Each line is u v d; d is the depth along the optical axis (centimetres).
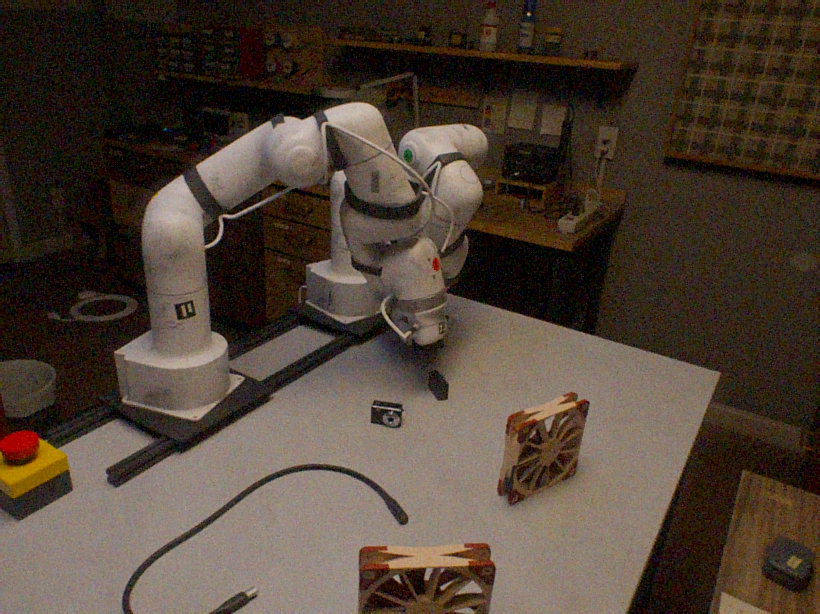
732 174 225.7
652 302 255.1
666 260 247.1
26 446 74.7
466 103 268.1
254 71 301.4
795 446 242.6
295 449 89.8
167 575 68.7
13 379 204.5
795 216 219.6
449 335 125.1
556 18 240.3
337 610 65.9
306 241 261.4
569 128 226.3
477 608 61.9
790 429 241.8
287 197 259.2
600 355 121.0
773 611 82.5
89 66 378.0
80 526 74.4
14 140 353.4
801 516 99.4
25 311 314.3
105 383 259.3
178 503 78.8
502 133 265.0
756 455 239.6
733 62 209.5
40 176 370.6
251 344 115.1
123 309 322.4
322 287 122.9
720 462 234.4
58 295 333.3
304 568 70.7
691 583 181.8
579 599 68.9
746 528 96.3
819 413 222.9
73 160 384.8
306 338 120.5
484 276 292.1
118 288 345.6
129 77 376.7
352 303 121.5
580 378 112.6
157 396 90.4
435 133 100.5
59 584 66.9
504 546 75.3
